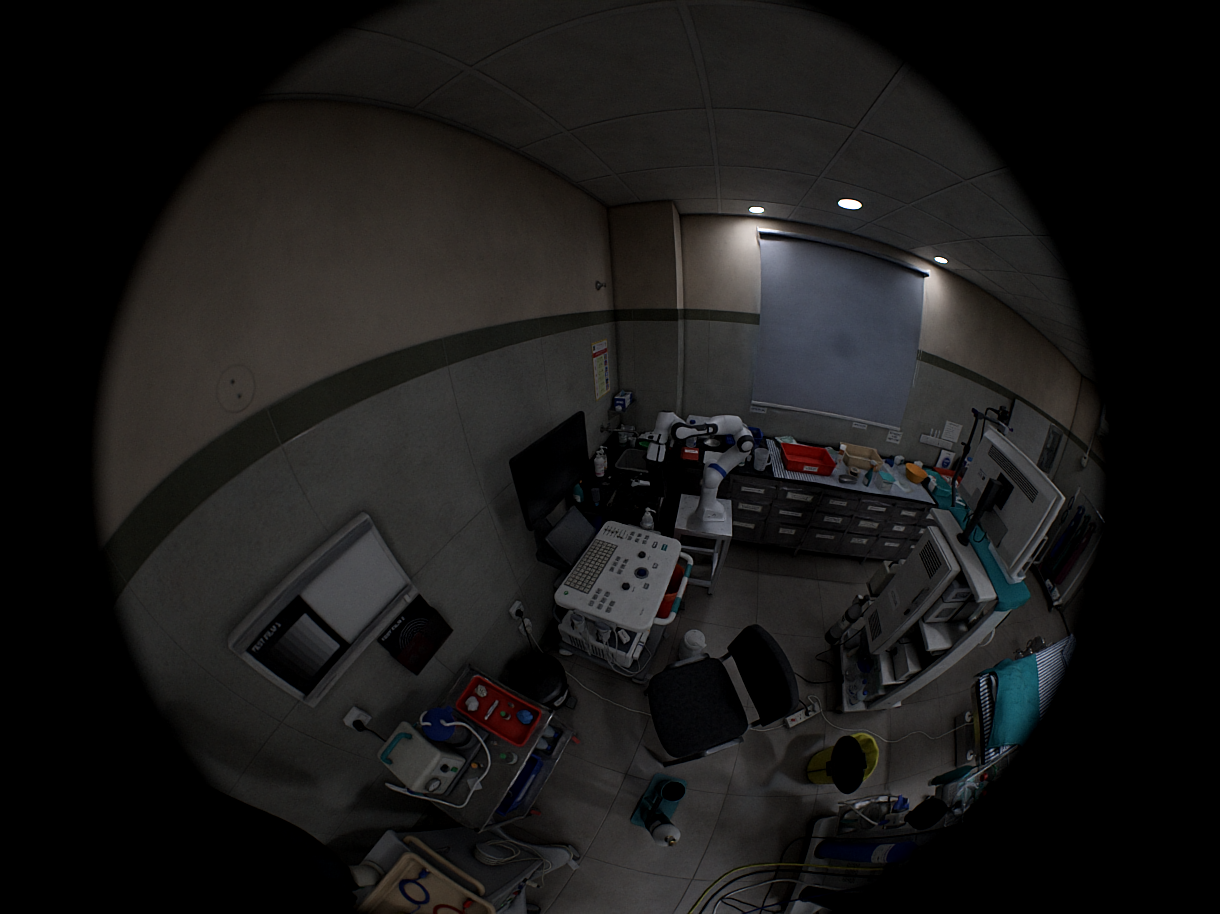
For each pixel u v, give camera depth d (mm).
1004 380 827
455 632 1025
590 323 1818
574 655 1734
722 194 1315
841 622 1254
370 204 422
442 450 921
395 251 568
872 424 1948
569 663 1680
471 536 1104
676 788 869
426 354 785
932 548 659
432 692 868
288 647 342
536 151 821
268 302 292
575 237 1439
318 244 350
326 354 485
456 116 429
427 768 440
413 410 783
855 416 2012
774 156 690
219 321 185
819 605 1749
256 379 320
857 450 2075
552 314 1408
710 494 1782
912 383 1605
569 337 1602
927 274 1003
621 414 2643
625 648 1410
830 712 1005
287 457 427
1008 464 340
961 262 601
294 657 350
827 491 1832
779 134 503
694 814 705
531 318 1256
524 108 481
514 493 1352
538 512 1068
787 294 1820
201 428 198
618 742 1180
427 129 412
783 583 2024
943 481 1439
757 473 2031
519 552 1446
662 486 1669
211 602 182
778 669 857
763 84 247
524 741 690
